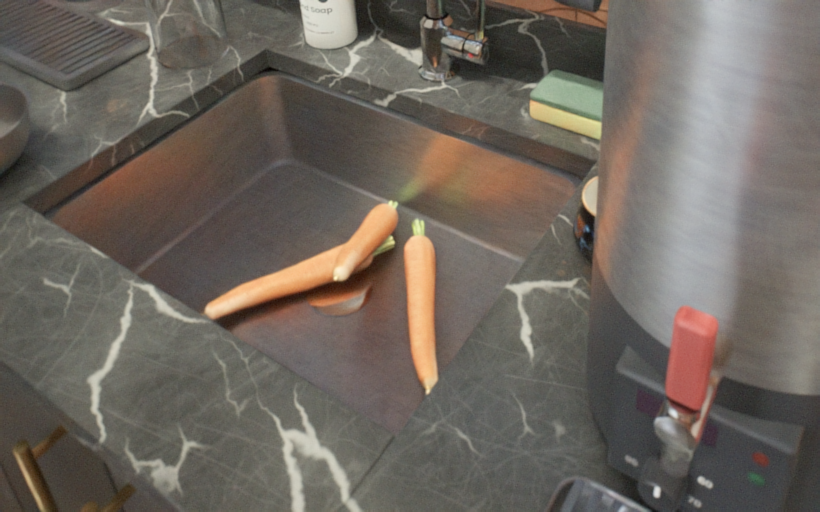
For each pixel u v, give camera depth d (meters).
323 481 0.535
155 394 0.602
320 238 0.990
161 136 0.955
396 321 0.868
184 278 0.942
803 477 0.443
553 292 0.669
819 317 0.386
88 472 0.709
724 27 0.342
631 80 0.406
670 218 0.406
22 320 0.674
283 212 1.036
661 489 0.451
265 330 0.867
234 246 0.985
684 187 0.391
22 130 0.843
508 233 0.935
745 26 0.335
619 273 0.463
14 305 0.689
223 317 0.886
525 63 0.985
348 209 1.035
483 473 0.533
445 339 0.843
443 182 0.965
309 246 0.978
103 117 0.945
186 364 0.625
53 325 0.667
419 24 1.063
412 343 0.814
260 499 0.526
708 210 0.386
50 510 0.678
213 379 0.611
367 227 0.913
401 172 1.003
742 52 0.341
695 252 0.401
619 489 0.519
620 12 0.407
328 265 0.909
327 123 1.050
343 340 0.849
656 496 0.456
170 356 0.632
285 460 0.549
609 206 0.462
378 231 0.915
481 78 0.976
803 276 0.376
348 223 1.011
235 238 0.998
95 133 0.916
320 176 1.098
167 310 0.675
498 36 0.992
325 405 0.586
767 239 0.374
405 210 1.025
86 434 0.581
